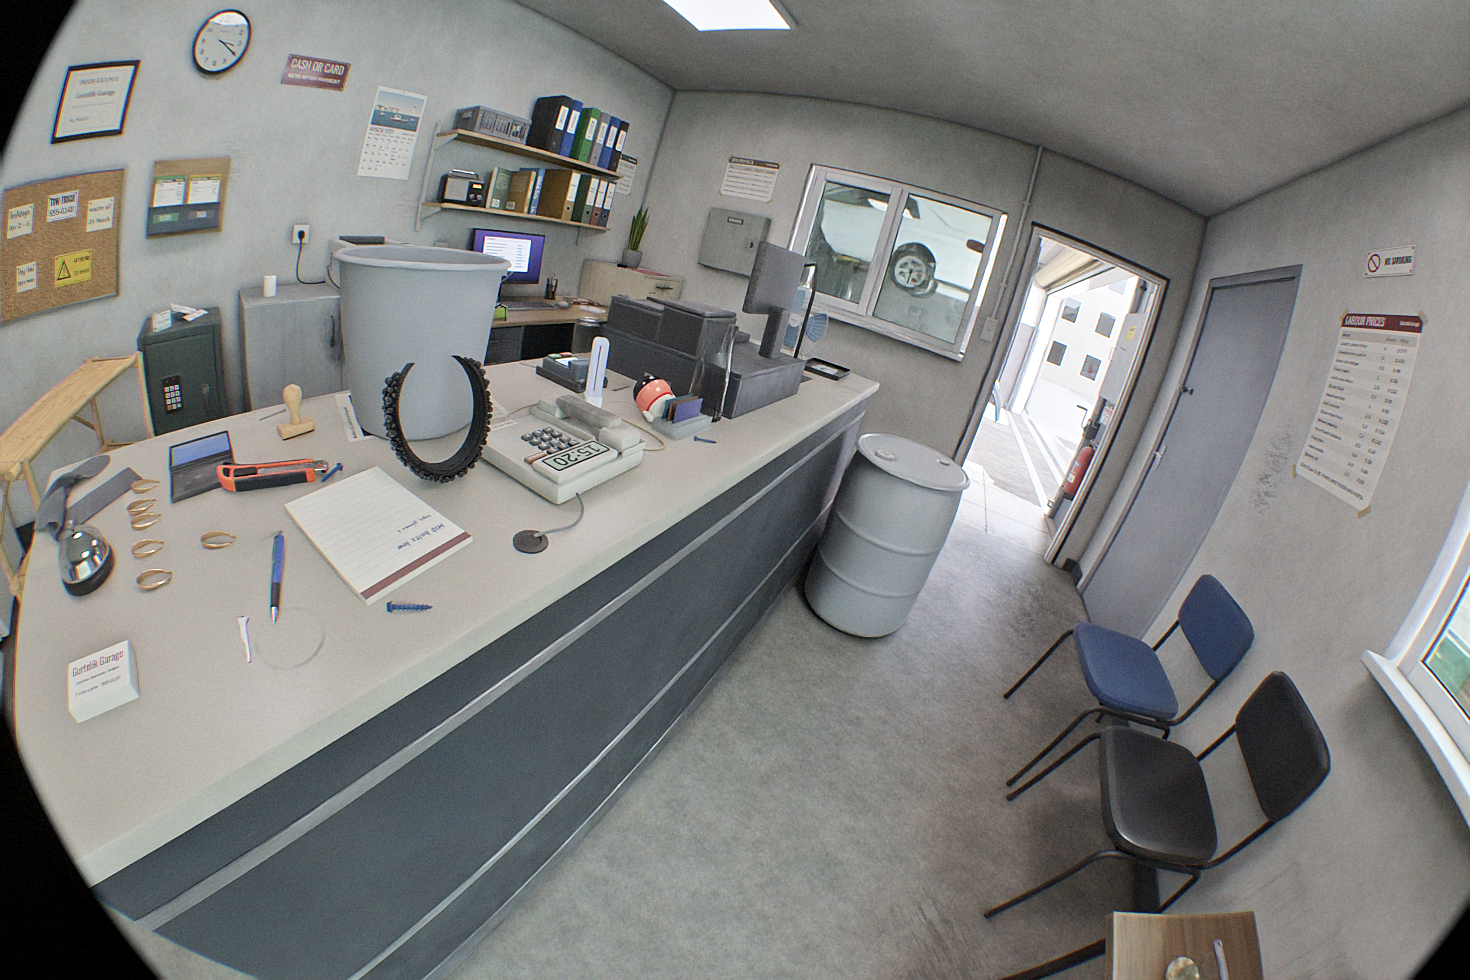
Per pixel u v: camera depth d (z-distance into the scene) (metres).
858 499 1.661
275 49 0.664
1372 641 0.423
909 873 0.855
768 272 1.104
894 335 2.837
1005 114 2.063
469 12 1.412
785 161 2.931
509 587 0.394
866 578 1.670
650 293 3.109
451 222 2.033
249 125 0.756
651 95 2.911
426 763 0.315
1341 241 0.764
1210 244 1.896
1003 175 2.436
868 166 2.739
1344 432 0.737
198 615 0.163
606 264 3.151
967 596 2.252
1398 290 0.497
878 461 1.604
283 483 0.349
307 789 0.172
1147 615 1.661
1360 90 0.369
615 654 0.659
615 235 3.311
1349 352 0.743
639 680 0.784
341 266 0.423
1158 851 0.522
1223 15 0.580
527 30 1.777
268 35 0.590
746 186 3.075
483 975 0.353
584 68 2.280
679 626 0.881
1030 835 0.973
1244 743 0.640
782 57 2.186
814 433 1.311
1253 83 0.749
